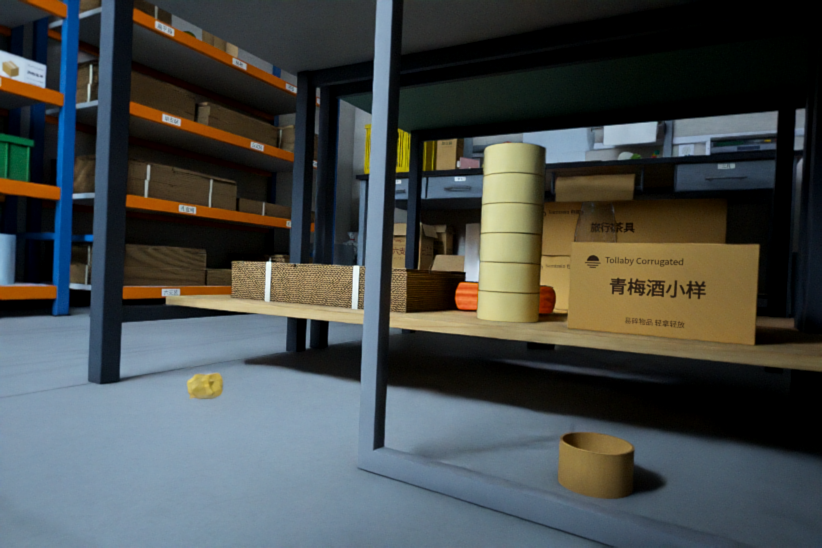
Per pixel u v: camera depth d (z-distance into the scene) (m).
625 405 1.015
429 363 1.386
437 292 1.066
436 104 1.709
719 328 0.707
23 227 2.361
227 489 0.559
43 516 0.484
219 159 3.235
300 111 1.469
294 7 1.110
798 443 0.816
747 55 1.244
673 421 0.914
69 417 0.785
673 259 0.735
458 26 1.162
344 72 1.412
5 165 1.973
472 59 1.239
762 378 1.382
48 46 2.416
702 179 2.577
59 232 2.071
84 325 1.844
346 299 1.018
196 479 0.581
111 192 0.996
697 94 1.514
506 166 0.870
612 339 0.716
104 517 0.487
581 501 0.504
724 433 0.854
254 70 2.772
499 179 0.875
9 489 0.536
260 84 2.994
